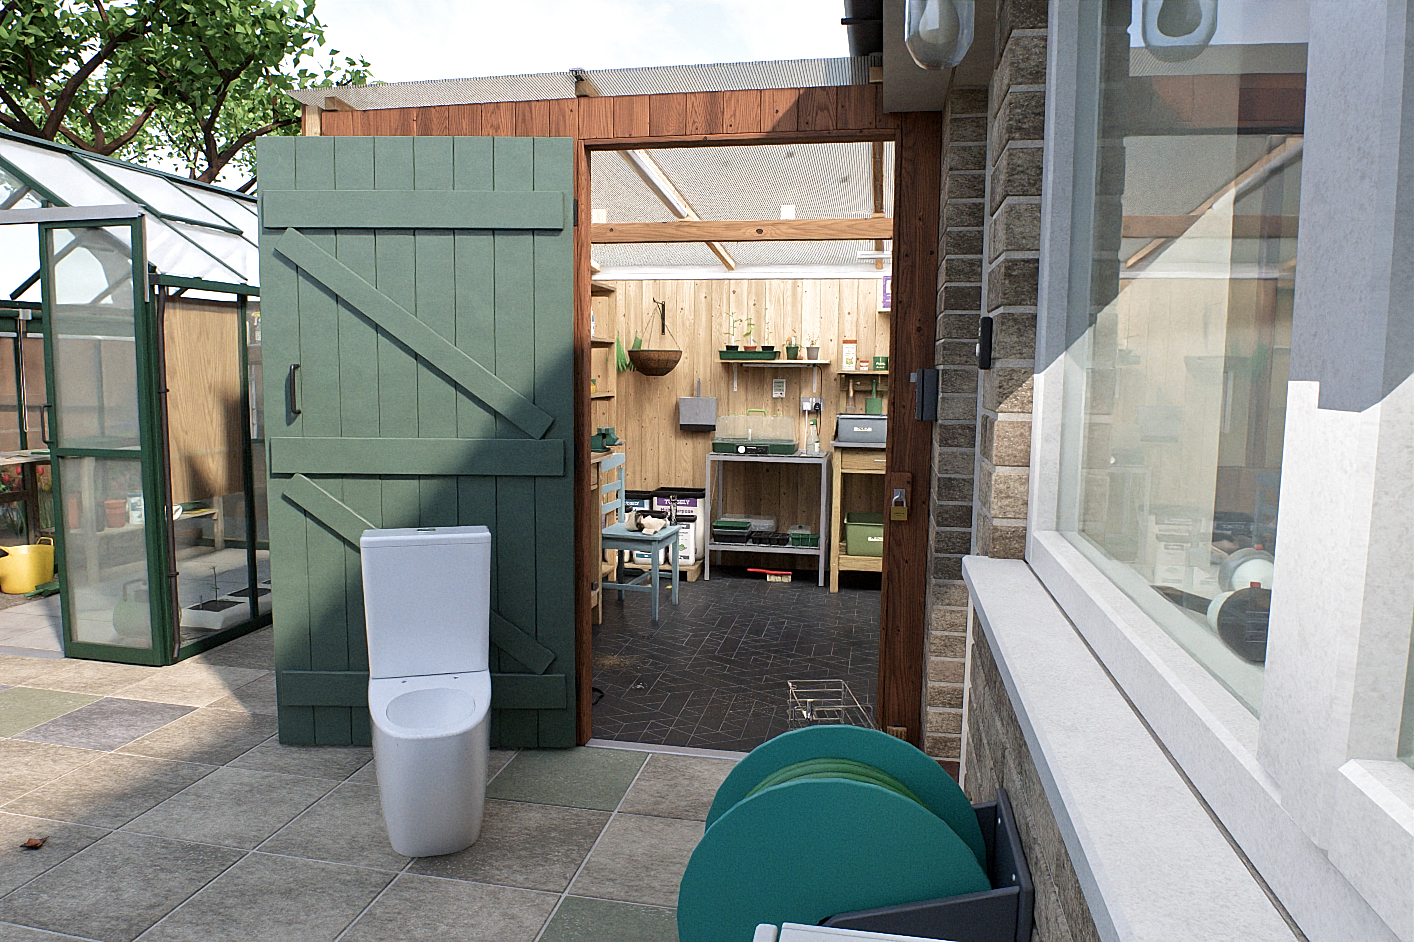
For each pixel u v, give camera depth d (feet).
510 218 10.155
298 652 10.733
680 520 19.804
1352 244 1.305
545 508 10.594
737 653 14.804
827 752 3.619
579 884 8.071
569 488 10.574
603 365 21.439
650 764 10.590
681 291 20.906
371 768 10.351
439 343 10.296
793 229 15.444
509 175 10.176
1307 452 1.523
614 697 12.749
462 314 10.336
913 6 6.809
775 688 13.186
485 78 10.279
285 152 10.104
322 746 10.922
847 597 18.543
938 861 3.076
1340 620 1.310
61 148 15.255
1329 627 1.342
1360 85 1.284
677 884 8.095
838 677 13.685
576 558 10.862
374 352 10.365
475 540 9.402
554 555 10.657
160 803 9.395
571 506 10.597
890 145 12.233
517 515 10.598
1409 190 1.215
